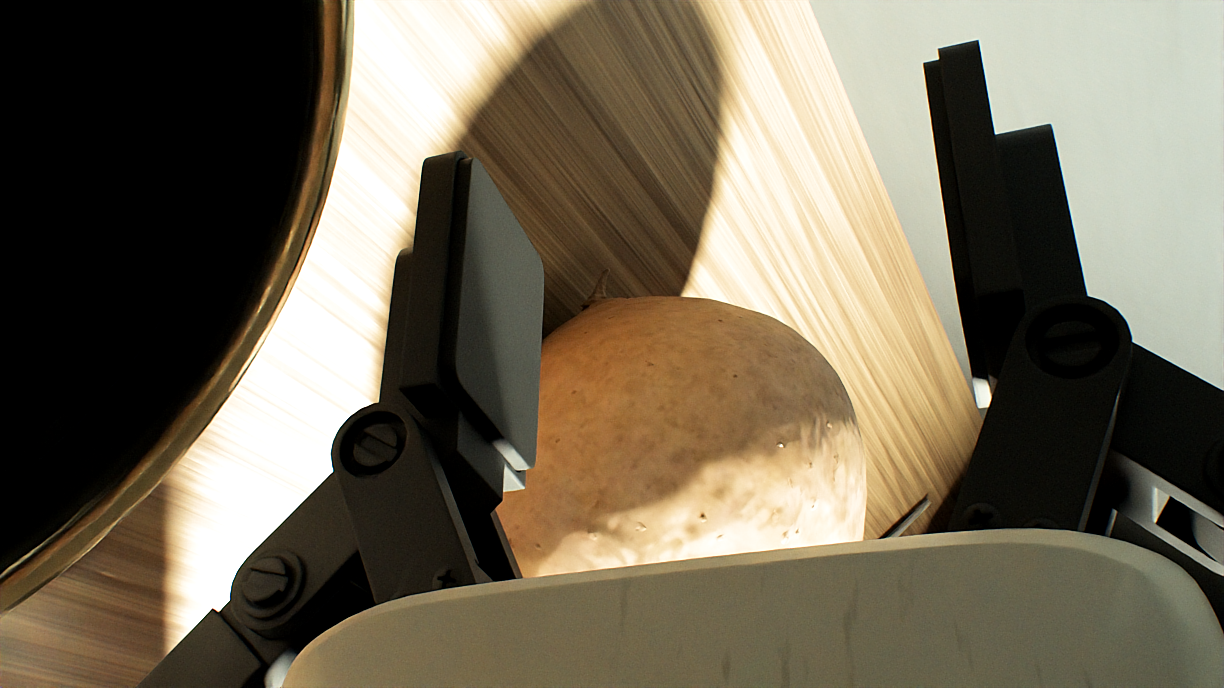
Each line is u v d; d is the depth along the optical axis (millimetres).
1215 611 723
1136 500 151
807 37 387
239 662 169
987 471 142
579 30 312
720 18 351
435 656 143
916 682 125
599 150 339
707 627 135
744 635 133
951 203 159
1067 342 149
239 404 287
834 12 371
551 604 143
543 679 137
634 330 309
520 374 194
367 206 287
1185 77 294
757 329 318
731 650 132
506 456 188
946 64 169
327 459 316
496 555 182
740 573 138
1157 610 124
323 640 150
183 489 286
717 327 314
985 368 166
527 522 289
